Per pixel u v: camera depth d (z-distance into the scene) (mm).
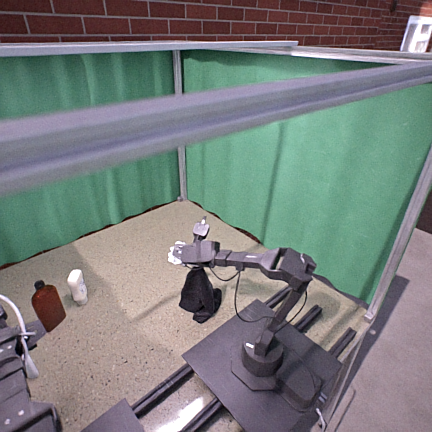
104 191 1623
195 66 1518
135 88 1510
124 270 1400
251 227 1645
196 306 1184
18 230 1388
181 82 1616
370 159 1022
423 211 3646
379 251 1114
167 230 1683
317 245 1316
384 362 1975
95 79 1358
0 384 519
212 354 1001
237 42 873
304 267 732
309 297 1268
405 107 883
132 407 861
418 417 1695
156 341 1081
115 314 1182
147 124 184
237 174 1553
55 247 1642
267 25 2014
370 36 2934
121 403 864
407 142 906
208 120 224
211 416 851
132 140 188
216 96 218
